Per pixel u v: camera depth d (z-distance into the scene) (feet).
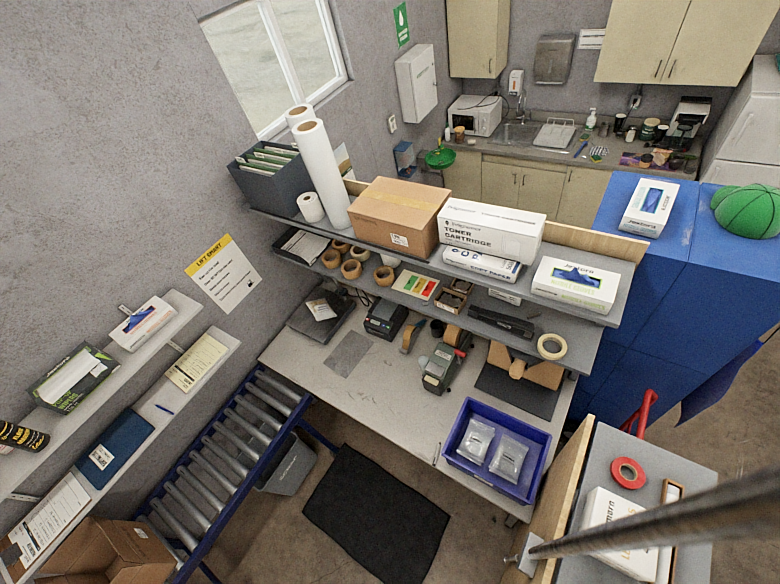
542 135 10.999
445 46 10.361
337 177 4.638
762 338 8.775
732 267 3.526
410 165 10.453
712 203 4.068
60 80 3.855
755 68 7.595
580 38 9.462
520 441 5.674
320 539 7.785
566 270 3.730
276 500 8.458
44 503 4.856
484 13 9.335
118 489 5.933
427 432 6.044
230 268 6.446
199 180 5.476
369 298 8.202
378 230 4.588
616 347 5.232
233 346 6.025
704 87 8.897
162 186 5.055
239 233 6.384
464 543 7.274
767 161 7.625
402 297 5.692
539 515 4.238
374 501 8.038
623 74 8.748
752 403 7.921
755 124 7.285
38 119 3.806
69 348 4.705
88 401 4.464
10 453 4.186
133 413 5.458
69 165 4.135
